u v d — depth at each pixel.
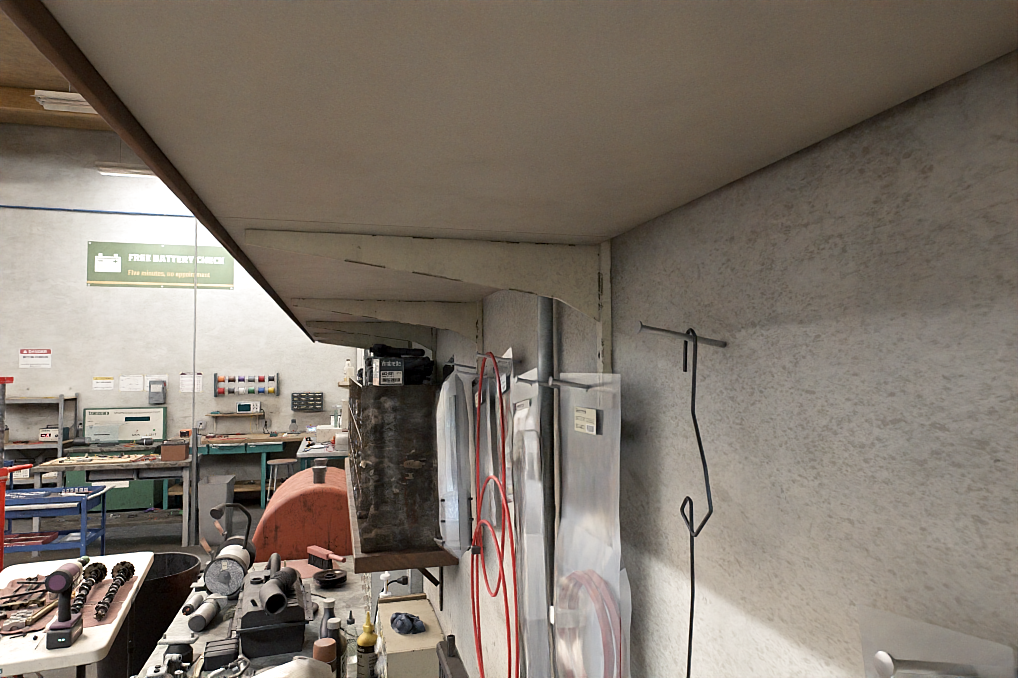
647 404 0.623
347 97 0.316
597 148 0.392
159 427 8.438
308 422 9.055
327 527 3.390
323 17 0.244
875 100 0.323
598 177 0.453
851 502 0.376
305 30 0.253
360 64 0.282
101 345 8.421
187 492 6.520
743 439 0.476
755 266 0.464
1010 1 0.235
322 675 1.560
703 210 0.530
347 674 2.067
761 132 0.367
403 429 1.595
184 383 8.658
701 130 0.363
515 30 0.254
